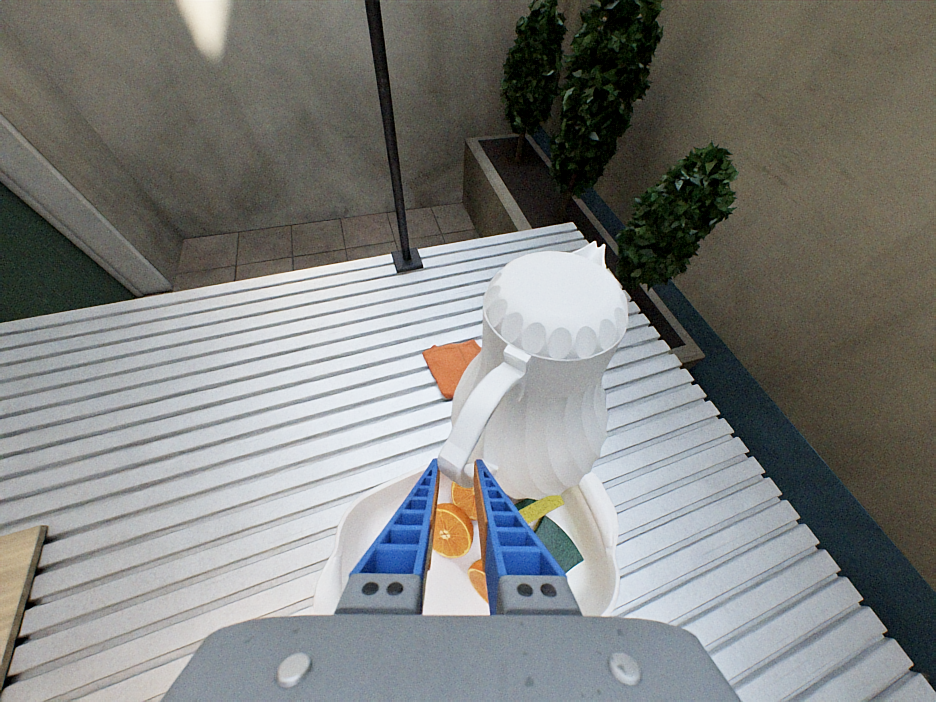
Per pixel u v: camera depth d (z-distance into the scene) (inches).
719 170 32.50
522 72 57.25
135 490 18.60
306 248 77.30
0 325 23.11
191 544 17.03
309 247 77.55
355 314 25.60
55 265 51.35
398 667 2.52
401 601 3.39
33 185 48.00
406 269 28.16
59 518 17.26
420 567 3.91
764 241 37.35
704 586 17.48
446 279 28.21
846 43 28.12
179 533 17.25
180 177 66.41
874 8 26.29
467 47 63.23
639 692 2.43
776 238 36.18
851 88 28.42
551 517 18.50
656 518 19.12
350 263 28.50
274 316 25.01
